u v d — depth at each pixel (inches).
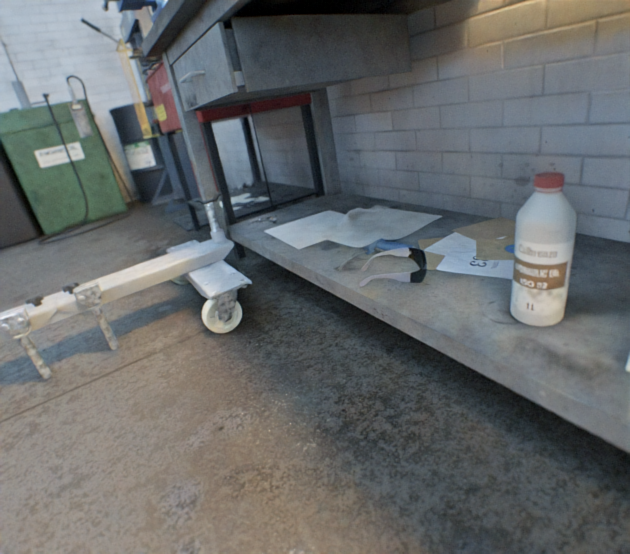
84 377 38.87
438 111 45.58
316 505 22.24
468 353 22.16
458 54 40.33
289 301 47.64
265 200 70.74
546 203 19.68
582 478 20.74
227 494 23.81
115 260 77.39
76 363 41.75
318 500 22.52
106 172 122.11
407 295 28.74
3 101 121.47
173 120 66.95
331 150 61.24
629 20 27.08
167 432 29.77
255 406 31.16
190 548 20.78
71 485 26.02
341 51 35.75
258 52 31.24
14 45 118.82
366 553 19.21
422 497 21.60
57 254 91.58
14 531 23.06
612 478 20.37
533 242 20.43
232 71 30.99
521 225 20.86
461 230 39.15
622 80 28.99
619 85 29.30
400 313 26.59
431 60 43.50
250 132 88.47
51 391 37.34
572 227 19.66
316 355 36.41
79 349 44.68
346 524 20.86
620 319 21.63
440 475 22.71
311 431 27.77
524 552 17.87
